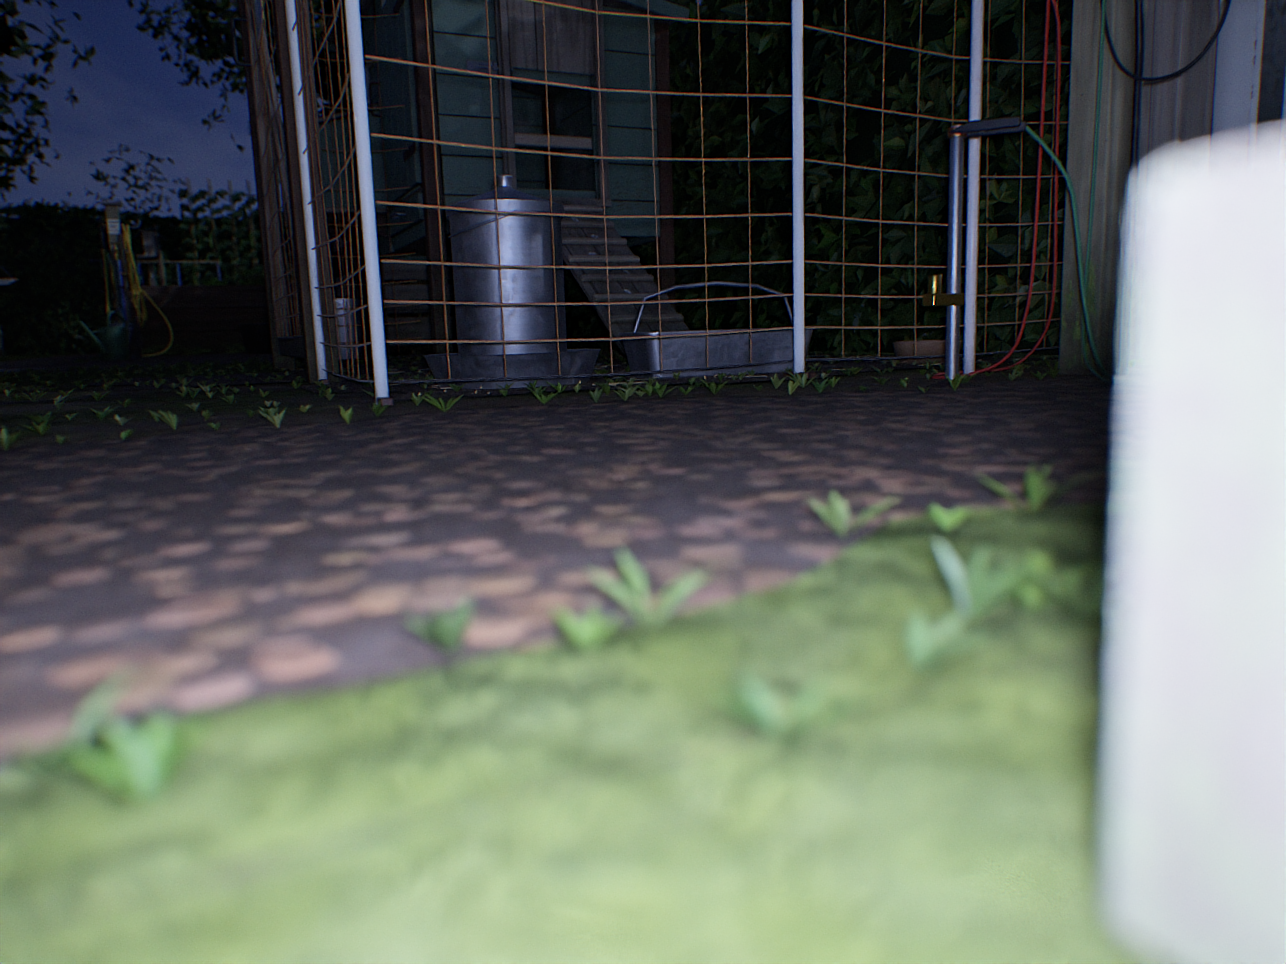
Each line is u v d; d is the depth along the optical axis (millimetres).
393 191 3256
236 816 177
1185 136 1624
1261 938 114
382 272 3935
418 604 315
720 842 164
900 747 198
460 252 1520
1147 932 129
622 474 583
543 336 1535
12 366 4894
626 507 474
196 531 449
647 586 328
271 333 2716
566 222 2882
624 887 152
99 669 262
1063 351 1388
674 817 173
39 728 223
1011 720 209
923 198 2307
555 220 1542
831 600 302
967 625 273
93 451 806
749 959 133
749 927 140
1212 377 113
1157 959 131
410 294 4312
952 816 170
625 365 2273
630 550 382
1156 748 125
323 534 433
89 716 203
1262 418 108
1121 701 129
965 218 2242
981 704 219
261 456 733
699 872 155
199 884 156
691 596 314
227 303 7471
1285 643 108
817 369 1756
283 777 192
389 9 3028
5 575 374
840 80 2580
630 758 196
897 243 2531
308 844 166
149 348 7273
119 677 255
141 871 159
